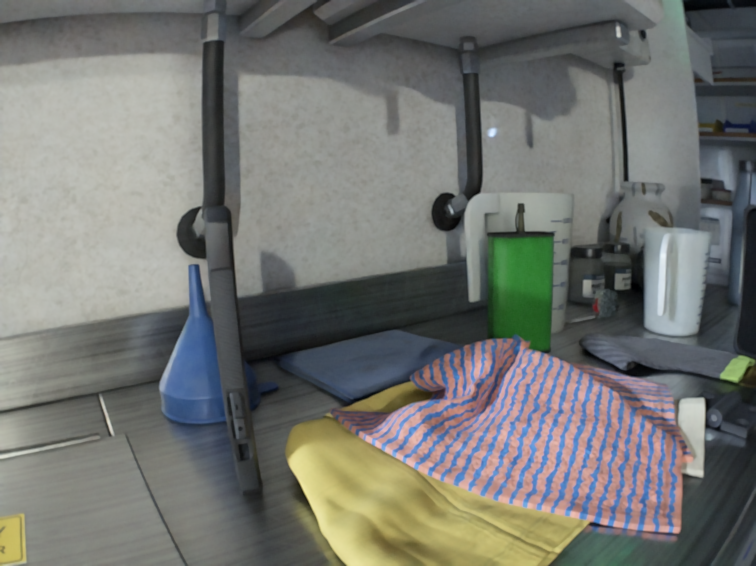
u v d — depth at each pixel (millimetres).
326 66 538
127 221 439
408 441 300
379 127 595
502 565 208
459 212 644
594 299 646
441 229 667
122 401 412
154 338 457
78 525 219
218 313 249
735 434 295
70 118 384
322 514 243
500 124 721
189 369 377
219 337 252
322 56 533
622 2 399
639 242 796
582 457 273
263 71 495
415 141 631
